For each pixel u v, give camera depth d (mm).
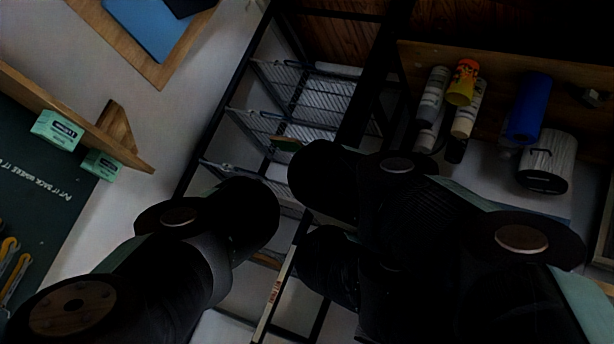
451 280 107
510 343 79
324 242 160
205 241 137
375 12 1994
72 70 1401
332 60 2451
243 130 2070
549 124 1747
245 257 155
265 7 2107
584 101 1526
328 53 2406
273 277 2115
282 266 1581
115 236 1674
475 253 97
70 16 1361
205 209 147
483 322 87
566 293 85
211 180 2065
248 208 154
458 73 1579
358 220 140
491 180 2013
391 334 134
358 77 1802
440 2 1805
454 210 112
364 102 1602
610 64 1418
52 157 1371
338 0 2013
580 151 1837
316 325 1922
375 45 1834
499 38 1860
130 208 1706
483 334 86
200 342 2090
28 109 1282
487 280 93
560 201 1901
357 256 153
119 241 1695
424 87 1841
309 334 1971
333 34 2245
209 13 1772
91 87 1467
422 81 1810
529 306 83
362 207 135
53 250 1439
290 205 1862
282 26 2172
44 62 1325
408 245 117
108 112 1514
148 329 110
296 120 2415
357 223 140
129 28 1497
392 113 2275
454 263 106
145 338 108
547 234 102
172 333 118
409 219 118
